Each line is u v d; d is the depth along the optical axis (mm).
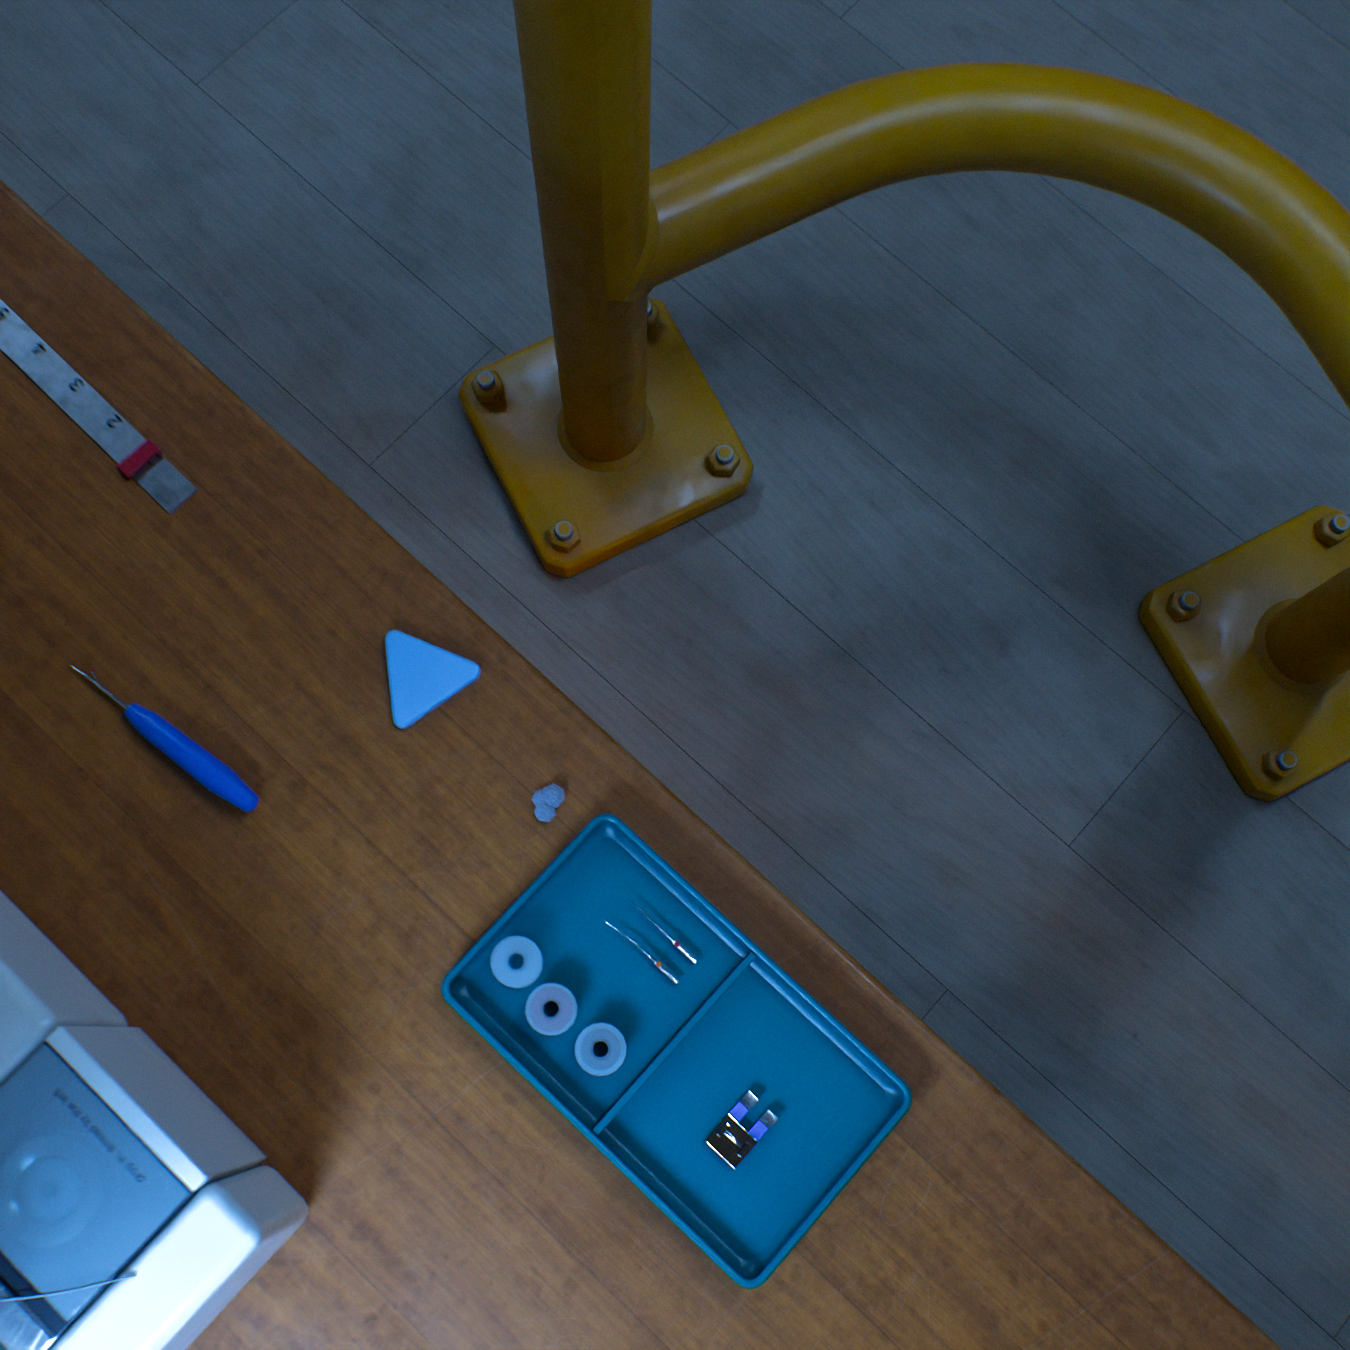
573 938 587
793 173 1080
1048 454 1457
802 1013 582
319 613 620
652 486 1402
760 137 1081
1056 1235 567
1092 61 1571
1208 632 1383
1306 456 1465
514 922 586
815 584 1417
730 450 1383
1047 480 1451
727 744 1376
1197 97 1563
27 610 616
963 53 1569
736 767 1371
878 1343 556
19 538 624
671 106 1542
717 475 1403
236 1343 549
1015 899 1348
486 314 1477
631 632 1400
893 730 1384
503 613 1401
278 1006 580
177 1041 575
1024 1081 1308
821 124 1082
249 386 1451
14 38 1540
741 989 583
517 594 1406
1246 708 1367
